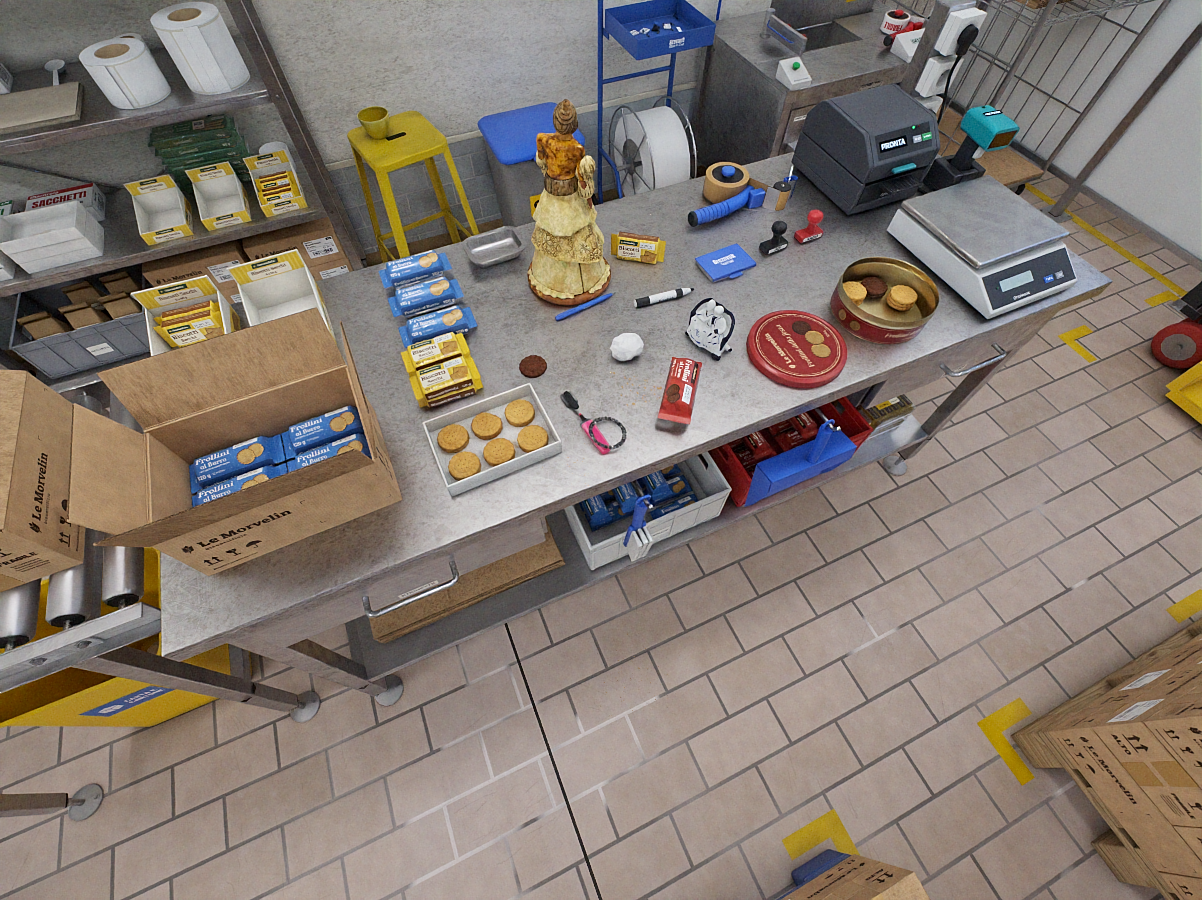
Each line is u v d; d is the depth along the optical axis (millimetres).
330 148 2008
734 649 1582
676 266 1189
